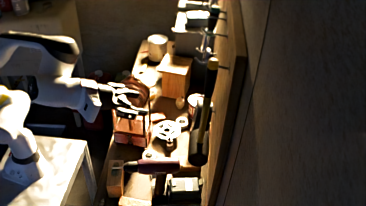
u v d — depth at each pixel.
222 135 0.793
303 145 0.279
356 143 0.178
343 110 0.197
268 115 0.425
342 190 0.195
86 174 1.813
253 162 0.507
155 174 1.184
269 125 0.416
